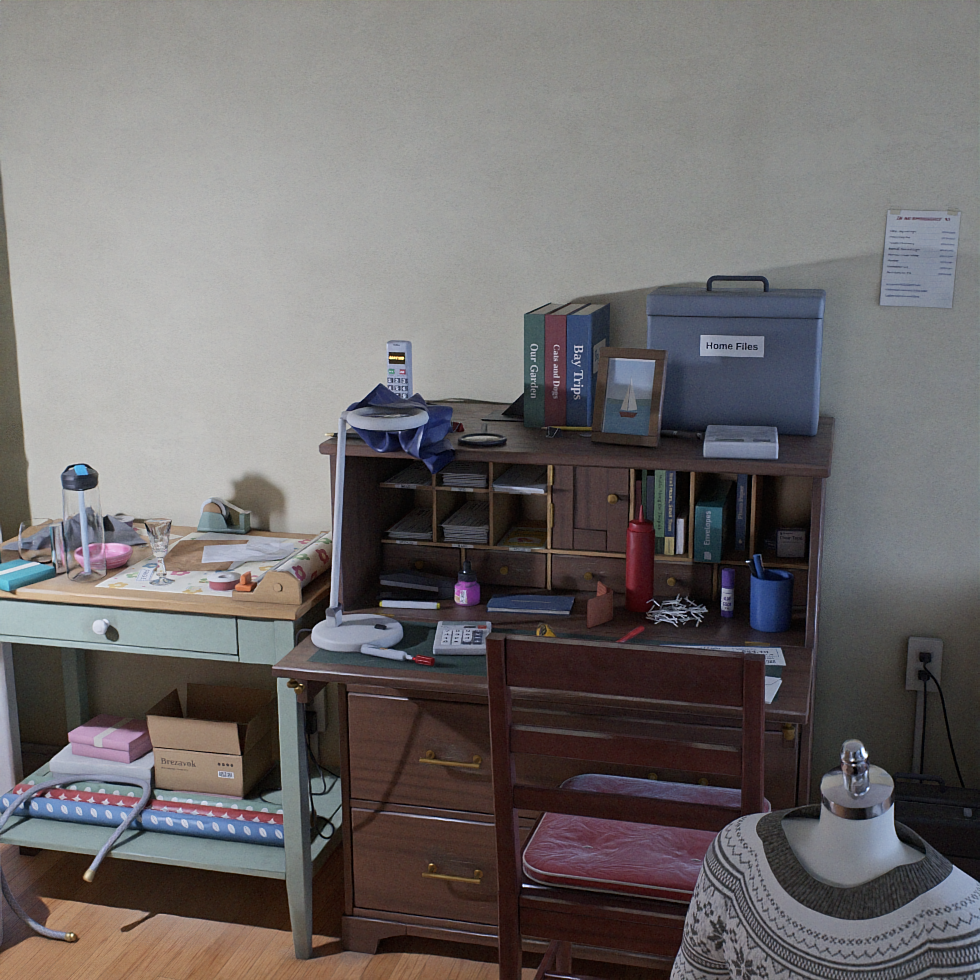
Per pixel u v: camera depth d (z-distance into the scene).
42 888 3.133
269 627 2.697
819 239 2.812
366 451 2.588
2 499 3.442
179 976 2.787
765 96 2.776
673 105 2.825
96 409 3.318
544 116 2.896
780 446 2.549
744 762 2.013
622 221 2.904
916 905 1.647
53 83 3.157
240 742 3.194
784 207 2.815
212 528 3.222
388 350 2.739
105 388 3.300
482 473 2.825
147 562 2.982
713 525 2.697
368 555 2.834
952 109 2.695
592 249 2.933
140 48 3.086
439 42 2.916
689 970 1.883
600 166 2.890
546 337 2.708
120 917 3.009
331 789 3.187
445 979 2.770
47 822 3.036
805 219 2.810
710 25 2.772
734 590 2.737
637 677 2.023
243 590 2.712
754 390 2.644
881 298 2.803
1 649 3.281
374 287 3.074
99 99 3.138
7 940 2.922
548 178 2.922
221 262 3.152
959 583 2.896
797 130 2.776
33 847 3.273
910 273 2.781
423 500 3.111
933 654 2.916
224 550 3.054
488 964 2.821
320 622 2.580
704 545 2.710
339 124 3.010
